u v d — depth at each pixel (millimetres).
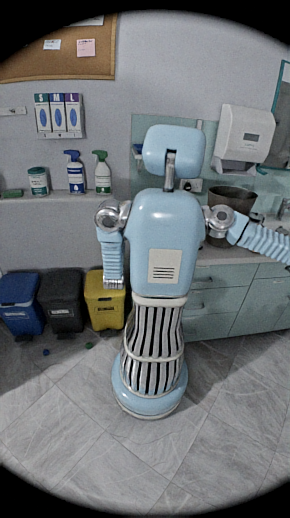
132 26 920
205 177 1478
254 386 1475
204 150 631
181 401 1374
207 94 1182
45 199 1231
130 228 700
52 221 1493
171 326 908
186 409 1334
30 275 1589
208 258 1148
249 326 1645
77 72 1011
